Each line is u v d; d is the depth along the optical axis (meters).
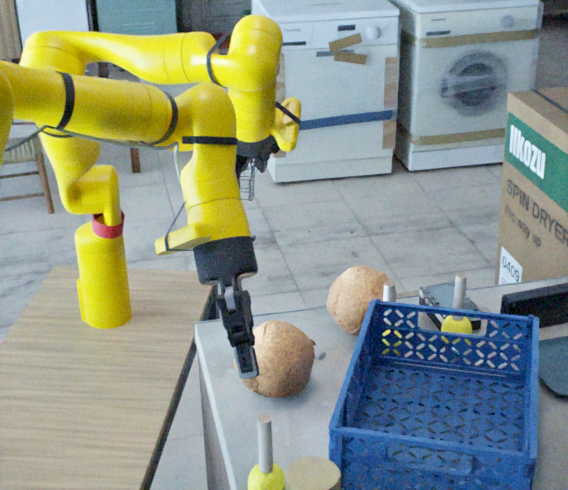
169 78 1.286
